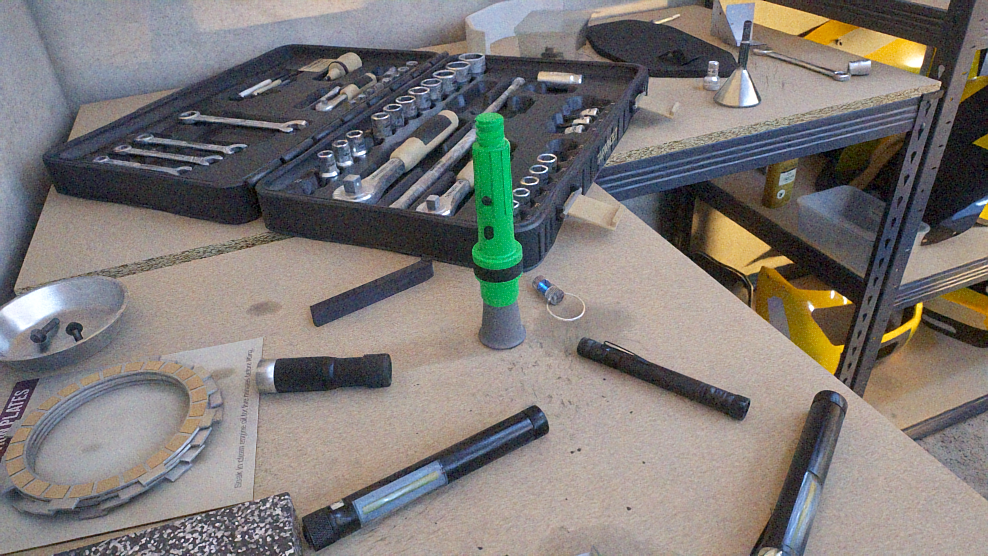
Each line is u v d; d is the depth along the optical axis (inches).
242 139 34.82
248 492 16.84
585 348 20.05
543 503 16.19
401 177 30.25
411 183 28.83
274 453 17.98
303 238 27.49
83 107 43.41
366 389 19.85
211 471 17.47
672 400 18.76
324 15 47.46
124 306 22.10
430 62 40.11
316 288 24.41
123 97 45.42
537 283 23.05
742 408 17.64
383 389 19.81
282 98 38.91
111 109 42.70
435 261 25.46
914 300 49.36
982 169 52.42
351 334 22.06
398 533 15.72
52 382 20.77
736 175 64.18
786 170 56.55
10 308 22.65
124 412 19.48
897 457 16.67
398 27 49.73
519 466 17.16
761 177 63.54
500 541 15.39
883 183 56.28
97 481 16.80
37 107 37.58
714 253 73.97
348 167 29.94
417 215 24.66
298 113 36.63
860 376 51.76
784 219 56.90
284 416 19.11
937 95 38.50
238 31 45.98
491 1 51.25
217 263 26.26
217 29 45.44
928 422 60.28
